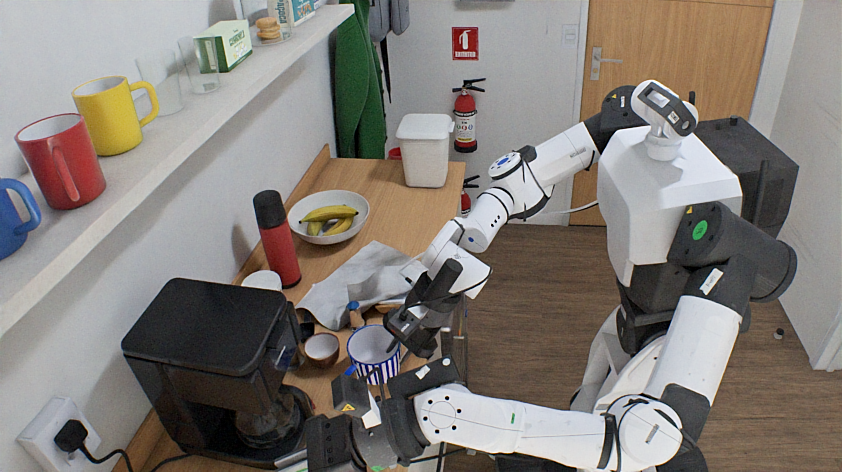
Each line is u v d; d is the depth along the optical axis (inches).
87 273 30.31
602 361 46.94
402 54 103.63
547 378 83.00
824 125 81.63
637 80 100.45
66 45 27.90
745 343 86.13
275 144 58.67
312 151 70.20
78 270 29.54
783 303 92.91
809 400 74.53
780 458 66.70
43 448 25.24
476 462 70.28
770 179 30.83
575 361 85.78
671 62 97.65
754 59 94.85
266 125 56.17
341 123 76.50
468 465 69.90
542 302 98.58
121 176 24.65
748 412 73.90
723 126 35.93
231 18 47.21
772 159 31.45
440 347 59.02
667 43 95.88
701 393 23.57
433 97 107.64
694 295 25.72
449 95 107.00
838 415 71.70
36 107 26.08
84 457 27.96
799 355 82.53
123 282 33.78
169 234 39.31
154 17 35.97
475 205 42.08
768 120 100.74
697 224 27.53
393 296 47.95
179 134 28.78
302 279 53.07
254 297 33.30
